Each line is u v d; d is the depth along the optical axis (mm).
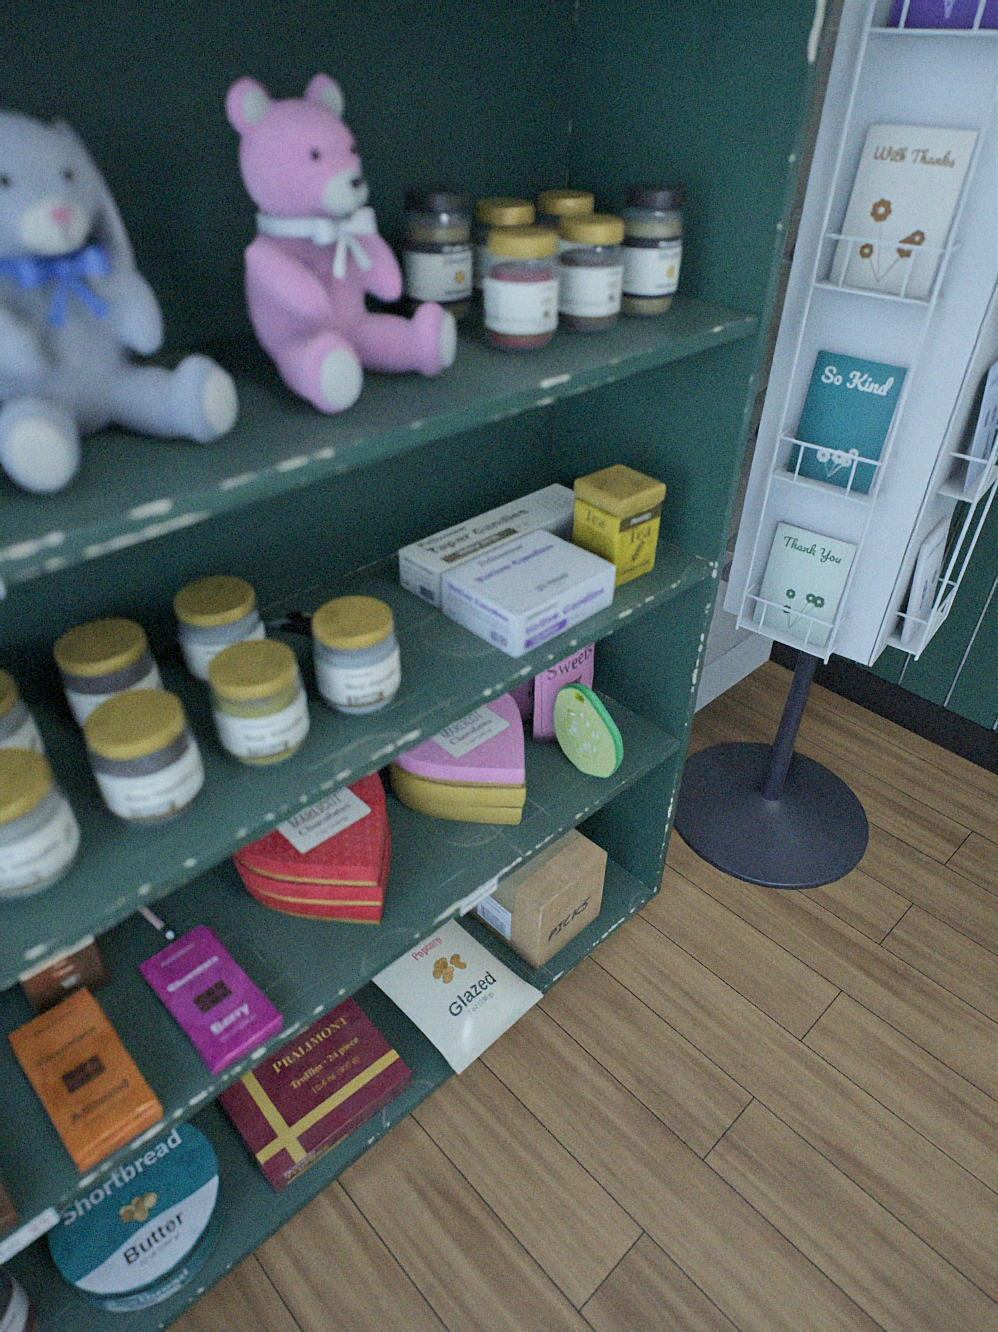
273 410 669
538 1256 1120
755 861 1634
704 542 1090
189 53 693
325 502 987
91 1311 983
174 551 881
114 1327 972
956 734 1888
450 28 837
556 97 960
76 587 826
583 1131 1247
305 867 946
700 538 1092
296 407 675
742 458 1016
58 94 645
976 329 1030
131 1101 803
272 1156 1086
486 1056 1335
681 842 1691
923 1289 1097
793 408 1213
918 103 964
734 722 1986
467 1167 1205
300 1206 1080
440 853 1091
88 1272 952
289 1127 1115
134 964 956
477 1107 1272
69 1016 870
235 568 941
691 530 1097
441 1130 1245
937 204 980
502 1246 1128
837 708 2033
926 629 1290
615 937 1513
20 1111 826
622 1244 1132
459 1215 1157
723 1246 1132
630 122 932
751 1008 1408
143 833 715
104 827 720
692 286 957
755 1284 1099
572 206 904
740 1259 1121
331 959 965
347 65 784
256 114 593
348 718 837
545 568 971
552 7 905
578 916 1368
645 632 1234
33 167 497
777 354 1192
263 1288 1087
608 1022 1384
